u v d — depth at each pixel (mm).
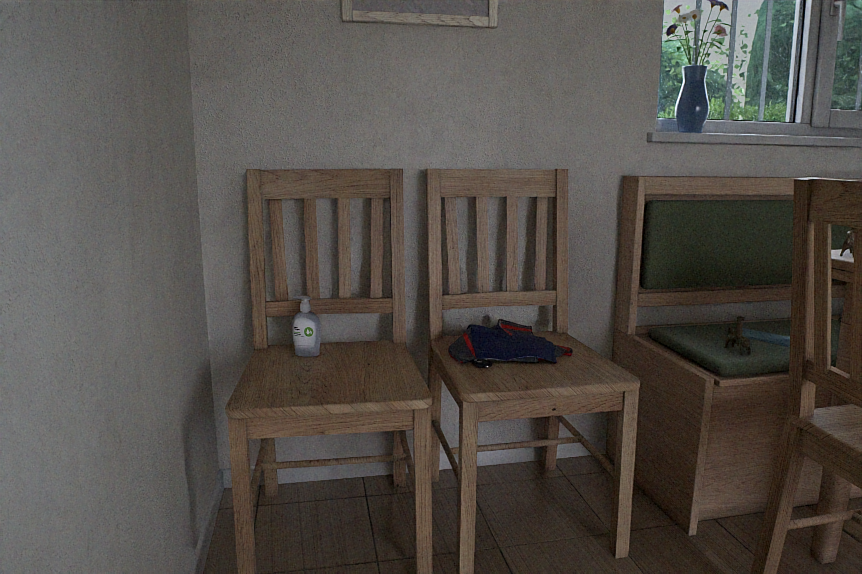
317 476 1846
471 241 1803
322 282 1744
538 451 1974
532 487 1815
